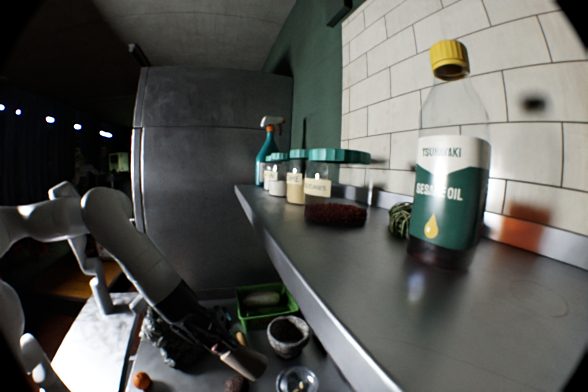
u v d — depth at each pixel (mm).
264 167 709
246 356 305
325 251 163
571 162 83
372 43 374
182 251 825
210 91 756
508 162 164
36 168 1092
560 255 91
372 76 395
